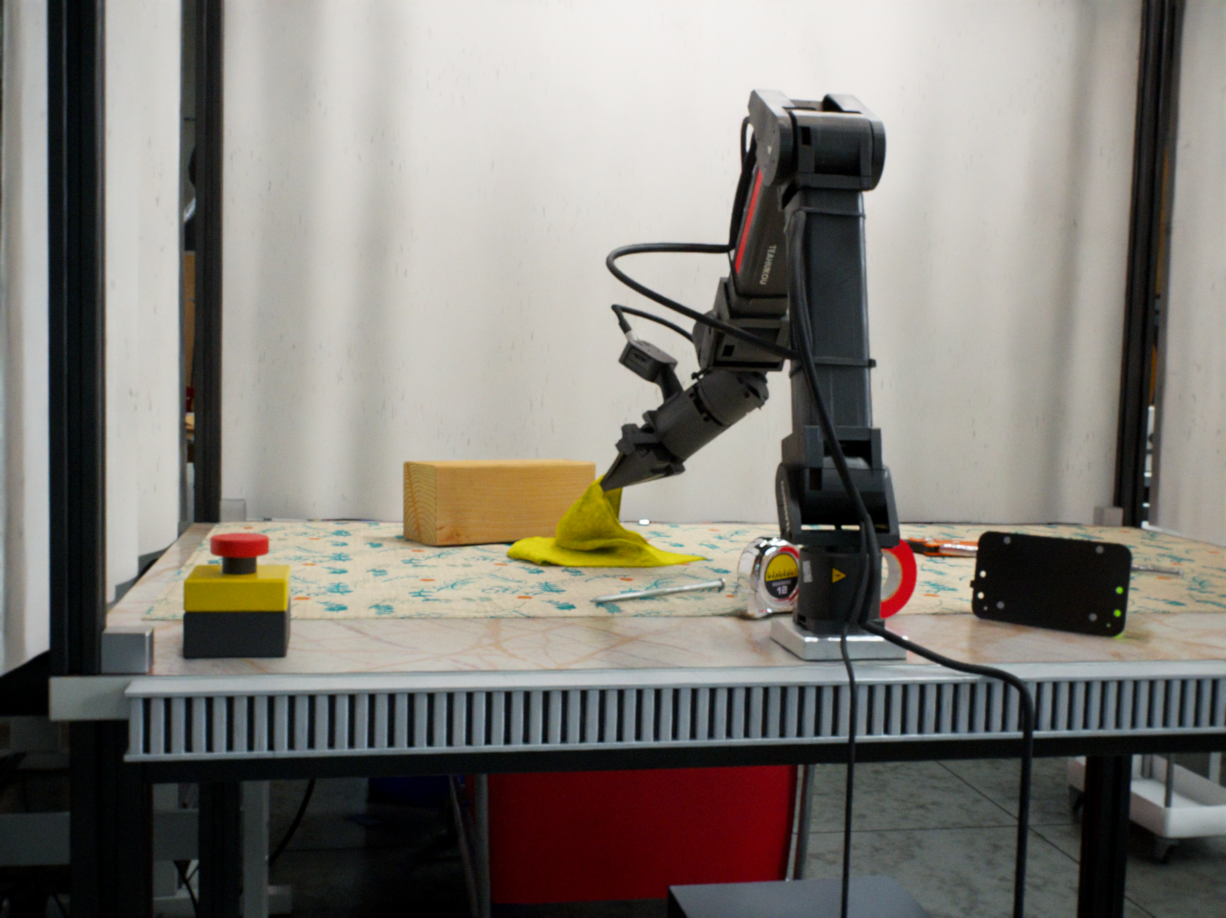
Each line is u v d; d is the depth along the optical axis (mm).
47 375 916
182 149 1615
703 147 1744
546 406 1732
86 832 871
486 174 1711
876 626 948
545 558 1349
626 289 1749
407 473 1520
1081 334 1883
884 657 966
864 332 1008
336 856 2971
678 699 898
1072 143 1849
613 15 1711
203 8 1583
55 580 845
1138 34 1848
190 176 8272
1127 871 3015
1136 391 1846
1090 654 1007
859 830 3234
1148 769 3452
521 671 906
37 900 2657
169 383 1438
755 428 1795
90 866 873
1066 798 3524
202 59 1587
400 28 1665
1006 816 3367
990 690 941
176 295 1469
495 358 1732
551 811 2258
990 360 1855
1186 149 1816
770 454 1795
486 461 1546
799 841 2323
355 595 1162
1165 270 1862
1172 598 1268
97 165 831
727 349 1274
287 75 1654
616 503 1431
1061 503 1903
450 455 1734
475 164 1708
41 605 914
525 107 1705
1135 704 963
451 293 1715
